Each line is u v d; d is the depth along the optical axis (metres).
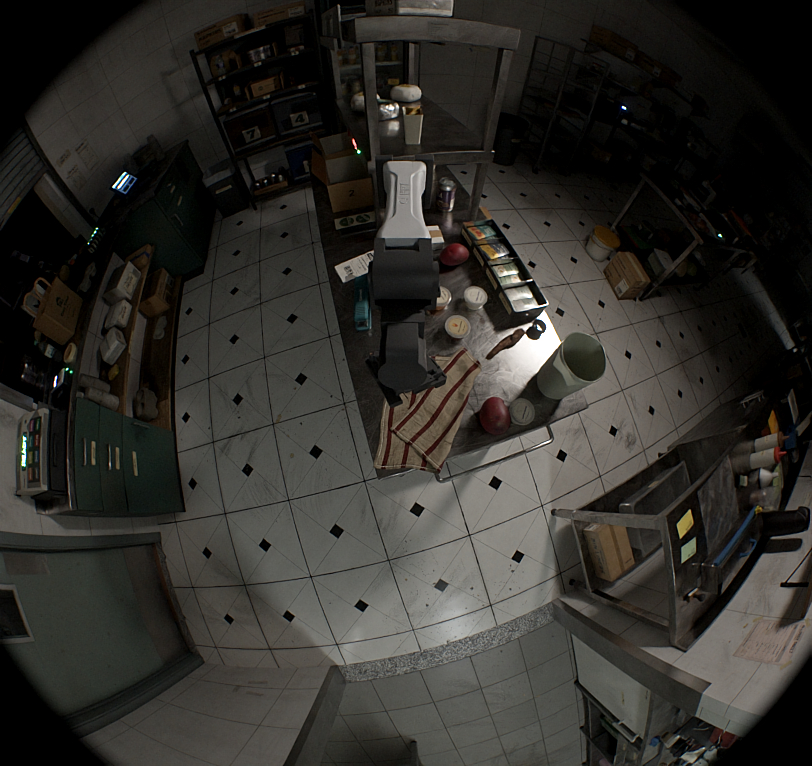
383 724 1.023
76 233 0.860
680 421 1.618
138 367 1.575
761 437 0.671
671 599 0.537
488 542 1.421
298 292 1.874
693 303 1.988
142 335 1.658
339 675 1.117
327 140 0.965
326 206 0.937
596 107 1.524
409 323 0.325
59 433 0.593
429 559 1.395
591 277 1.972
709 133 1.522
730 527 0.571
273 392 1.658
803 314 1.888
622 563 1.020
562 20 0.761
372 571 1.371
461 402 0.706
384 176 0.361
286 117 1.458
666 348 1.802
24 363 0.572
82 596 0.554
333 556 1.391
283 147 1.988
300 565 1.368
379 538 1.427
